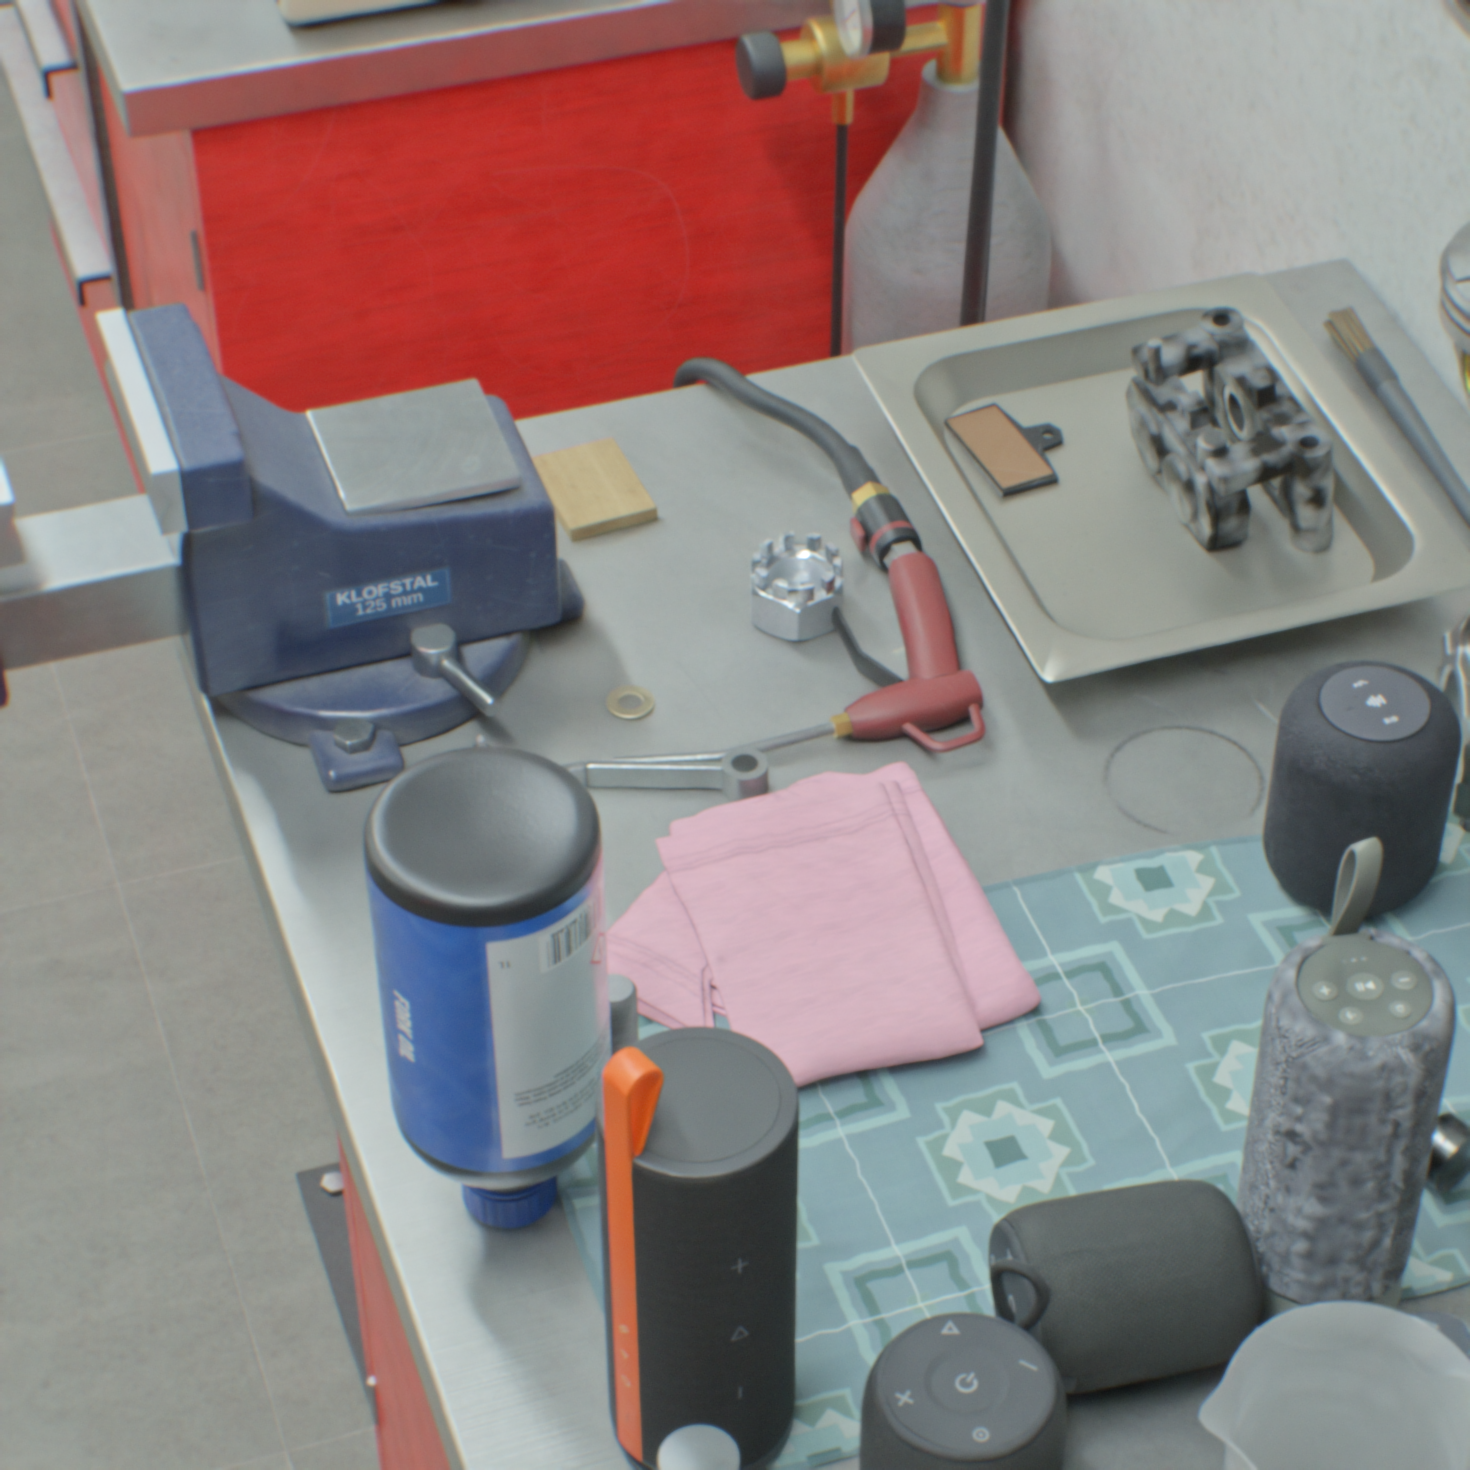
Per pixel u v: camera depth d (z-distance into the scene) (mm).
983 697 1703
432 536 1628
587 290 2394
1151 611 1746
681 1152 1234
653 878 1608
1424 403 1880
